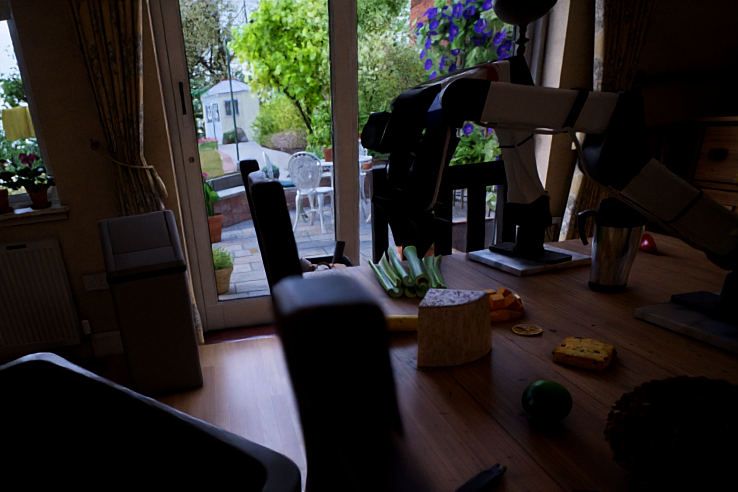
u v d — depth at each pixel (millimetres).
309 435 156
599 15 2190
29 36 2238
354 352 141
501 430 616
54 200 2700
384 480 126
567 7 2287
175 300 2207
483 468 557
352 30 2473
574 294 994
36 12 2200
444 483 543
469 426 632
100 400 633
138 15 2103
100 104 2246
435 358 781
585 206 2543
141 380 2324
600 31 2211
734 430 392
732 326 753
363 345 141
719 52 2379
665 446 414
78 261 2686
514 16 2072
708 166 2313
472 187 1400
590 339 770
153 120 2409
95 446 699
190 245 2835
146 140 2445
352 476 131
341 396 148
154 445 576
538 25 2462
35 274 2607
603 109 692
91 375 638
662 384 454
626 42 2230
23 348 2781
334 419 151
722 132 2224
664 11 2296
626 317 868
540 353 786
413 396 715
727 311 767
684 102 2472
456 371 766
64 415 728
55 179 2504
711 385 437
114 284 2117
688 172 2417
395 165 968
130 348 2249
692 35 2343
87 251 2665
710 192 2319
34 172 2472
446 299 778
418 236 838
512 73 971
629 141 689
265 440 1949
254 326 3063
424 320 769
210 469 502
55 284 2634
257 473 439
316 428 152
